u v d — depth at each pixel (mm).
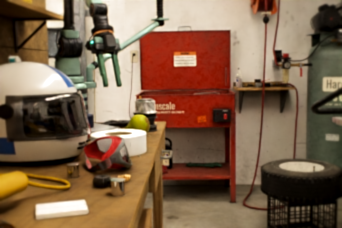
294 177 2685
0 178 749
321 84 3557
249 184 4223
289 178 2695
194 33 4025
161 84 4103
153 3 4060
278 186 2740
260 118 4149
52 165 1118
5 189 742
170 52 4057
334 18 3511
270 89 3818
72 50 1564
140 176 993
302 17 4033
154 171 1282
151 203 3699
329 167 2836
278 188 2741
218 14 4053
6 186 745
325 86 3532
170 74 4087
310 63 3638
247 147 4184
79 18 4043
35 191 889
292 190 2687
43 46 2070
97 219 722
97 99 4177
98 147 1150
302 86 4103
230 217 3332
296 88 3893
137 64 4128
